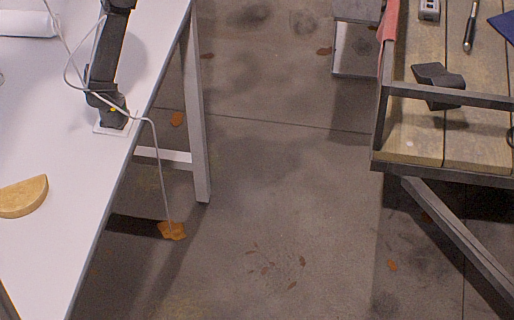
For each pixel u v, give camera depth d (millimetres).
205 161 2497
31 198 1497
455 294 2430
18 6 1945
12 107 1702
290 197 2688
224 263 2510
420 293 2434
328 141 2858
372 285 2455
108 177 1569
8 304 1107
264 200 2679
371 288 2448
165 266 2500
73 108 1698
